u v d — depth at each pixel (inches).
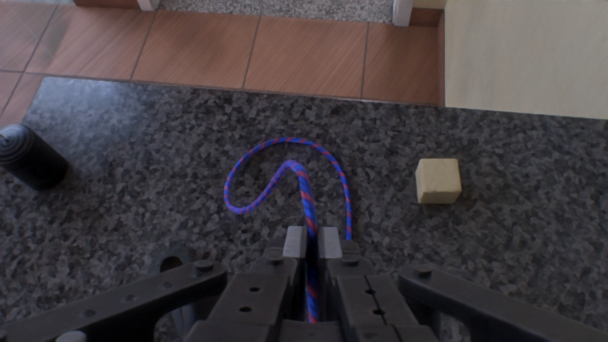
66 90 16.27
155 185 14.33
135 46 64.52
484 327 3.67
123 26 66.42
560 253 12.70
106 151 15.01
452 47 52.49
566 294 12.19
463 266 12.67
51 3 69.41
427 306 4.31
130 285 4.09
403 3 59.96
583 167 13.85
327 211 13.63
